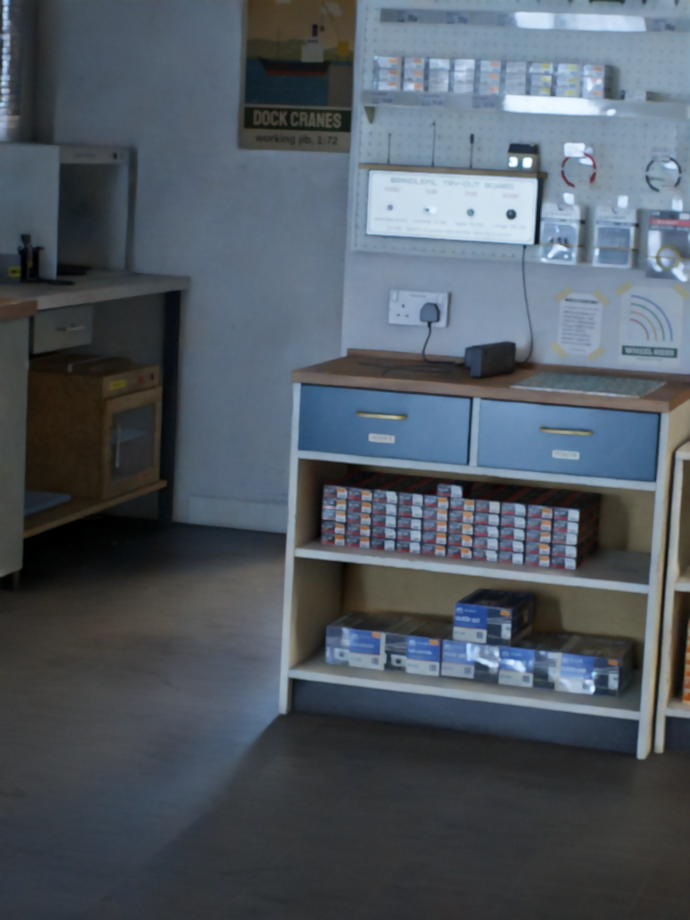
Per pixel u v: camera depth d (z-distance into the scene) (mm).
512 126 5372
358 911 3977
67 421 7193
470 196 5360
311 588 5407
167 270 7690
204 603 6485
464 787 4772
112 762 4828
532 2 5320
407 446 5111
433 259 5497
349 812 4556
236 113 7546
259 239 7579
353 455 5169
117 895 3998
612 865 4301
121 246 7614
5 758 4818
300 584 5318
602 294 5384
